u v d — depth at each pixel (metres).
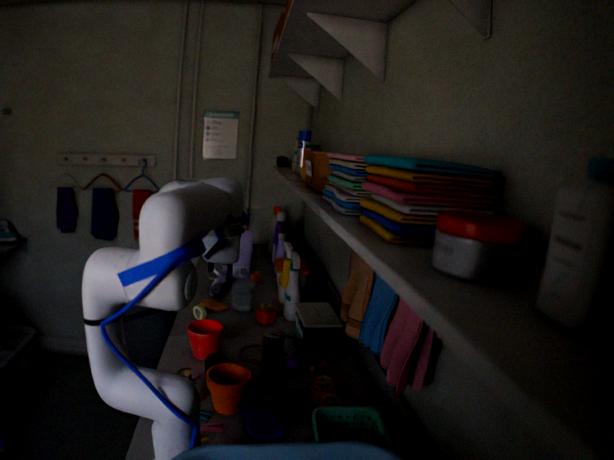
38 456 1.554
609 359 0.215
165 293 0.490
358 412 0.828
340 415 0.867
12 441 1.600
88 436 1.780
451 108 0.743
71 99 2.193
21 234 2.314
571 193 0.263
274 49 2.015
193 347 1.118
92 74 2.181
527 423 0.180
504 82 0.568
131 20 2.146
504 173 0.575
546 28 0.459
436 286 0.355
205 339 1.095
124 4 2.115
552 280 0.280
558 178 0.456
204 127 2.359
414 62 0.919
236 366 0.946
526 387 0.189
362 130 1.355
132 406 0.537
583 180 0.264
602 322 0.248
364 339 0.897
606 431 0.146
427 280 0.371
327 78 1.654
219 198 0.611
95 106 2.228
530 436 0.460
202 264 2.042
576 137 0.422
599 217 0.236
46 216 2.319
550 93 0.465
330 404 0.868
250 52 2.300
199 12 2.199
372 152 1.240
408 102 0.959
